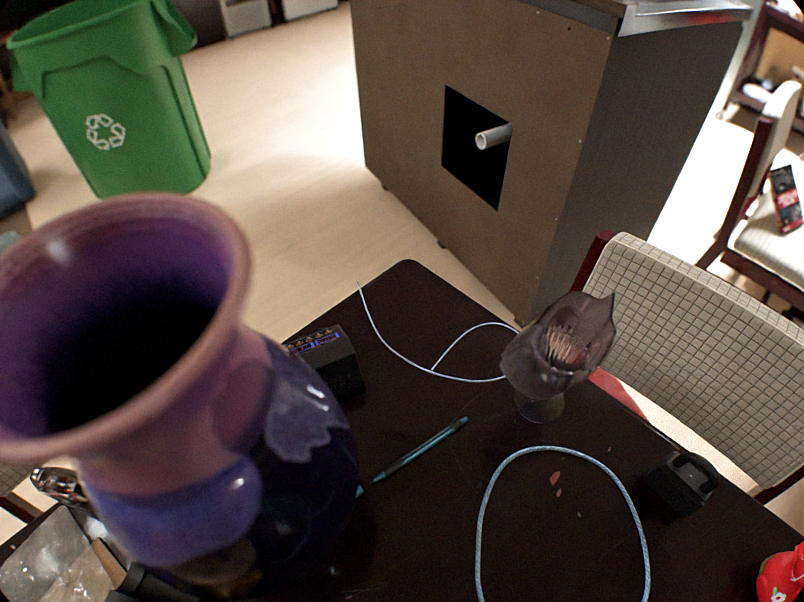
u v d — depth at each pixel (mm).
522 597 385
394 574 403
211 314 269
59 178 1990
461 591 392
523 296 1137
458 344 582
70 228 217
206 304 249
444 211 1322
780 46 2010
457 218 1270
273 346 289
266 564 260
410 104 1233
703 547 402
